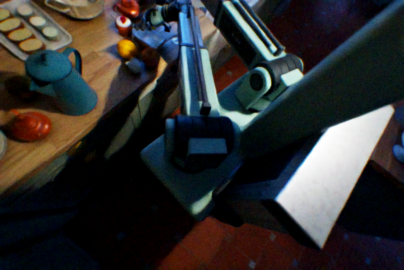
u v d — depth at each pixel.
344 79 0.255
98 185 1.415
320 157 0.327
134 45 0.763
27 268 0.769
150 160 0.507
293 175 0.303
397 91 0.224
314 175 0.311
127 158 1.534
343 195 0.314
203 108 0.385
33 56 0.494
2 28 0.678
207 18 1.013
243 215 0.474
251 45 0.535
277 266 1.579
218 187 0.529
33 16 0.735
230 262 1.490
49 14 0.770
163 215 1.470
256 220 0.423
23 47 0.676
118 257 1.306
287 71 0.509
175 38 0.902
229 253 1.510
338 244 1.801
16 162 0.581
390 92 0.229
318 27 2.913
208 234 1.514
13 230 0.758
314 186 0.304
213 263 1.455
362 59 0.228
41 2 0.778
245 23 0.545
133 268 1.309
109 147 1.043
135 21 0.877
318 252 1.719
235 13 0.550
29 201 0.746
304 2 3.031
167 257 1.385
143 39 0.826
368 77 0.235
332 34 2.957
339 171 0.329
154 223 1.435
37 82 0.518
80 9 0.714
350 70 0.244
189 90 0.432
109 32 0.820
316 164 0.320
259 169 0.574
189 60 0.485
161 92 1.108
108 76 0.753
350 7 3.388
